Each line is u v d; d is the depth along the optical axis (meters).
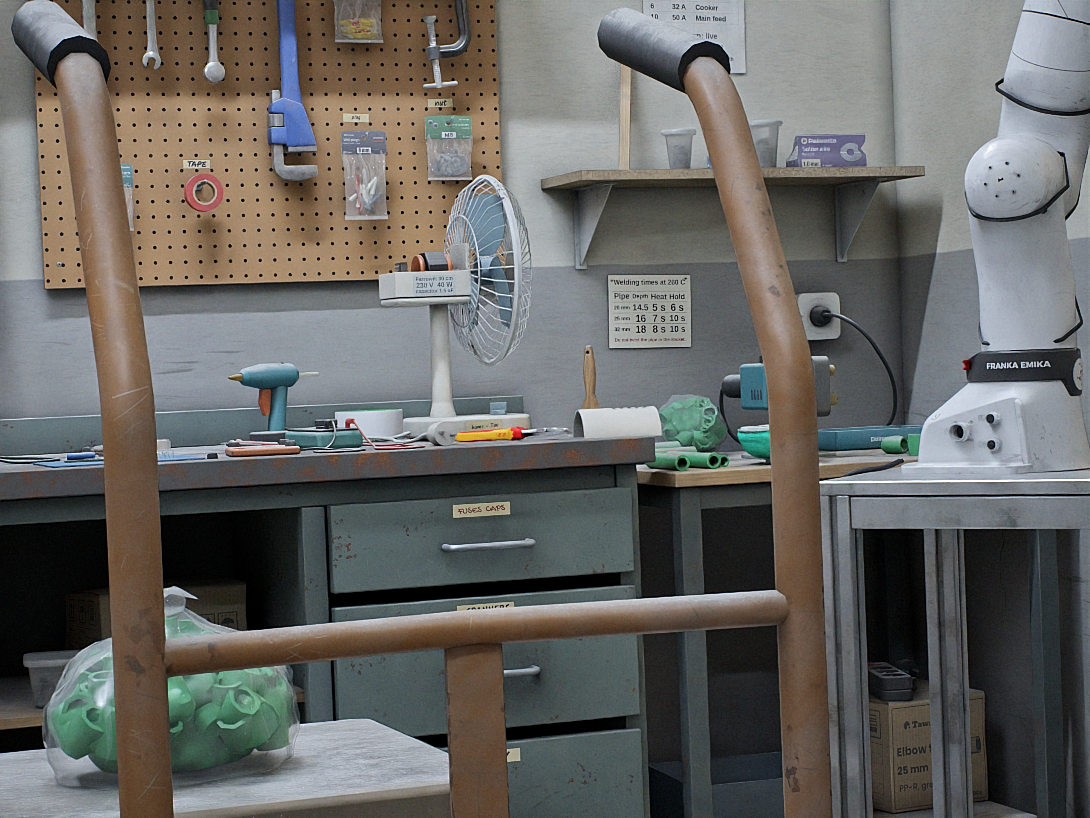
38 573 3.875
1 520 3.327
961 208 4.250
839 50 4.427
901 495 2.700
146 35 3.953
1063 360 2.747
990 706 4.236
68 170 3.911
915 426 4.314
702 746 3.699
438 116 4.088
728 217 1.253
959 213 4.257
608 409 3.671
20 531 3.865
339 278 4.073
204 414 3.983
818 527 1.216
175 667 1.105
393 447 3.507
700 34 4.325
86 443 3.915
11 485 3.297
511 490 3.590
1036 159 2.675
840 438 4.185
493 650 1.186
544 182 4.203
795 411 1.208
